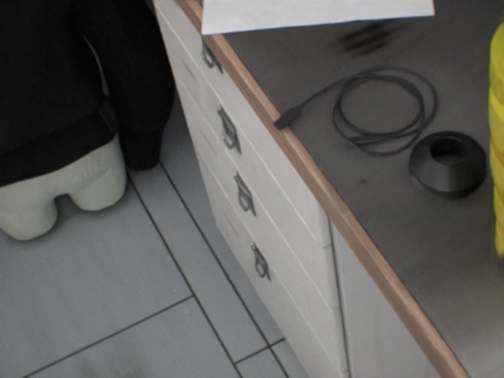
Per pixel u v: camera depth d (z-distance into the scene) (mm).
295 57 1181
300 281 1484
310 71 1164
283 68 1173
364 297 1363
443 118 1097
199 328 2022
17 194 2040
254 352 1974
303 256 1382
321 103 1133
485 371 908
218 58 1247
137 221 2204
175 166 2284
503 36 829
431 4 1206
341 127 1108
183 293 2077
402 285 977
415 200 1036
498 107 823
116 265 2141
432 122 1095
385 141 1088
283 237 1460
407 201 1037
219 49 1219
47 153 1984
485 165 1033
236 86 1293
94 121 1994
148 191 2251
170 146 2322
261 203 1493
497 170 875
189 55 1498
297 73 1165
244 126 1358
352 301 1355
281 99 1144
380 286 1018
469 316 945
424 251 997
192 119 1734
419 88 1127
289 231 1394
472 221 1010
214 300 2057
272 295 1787
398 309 992
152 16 1977
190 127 1793
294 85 1154
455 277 974
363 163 1074
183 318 2041
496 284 962
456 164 1019
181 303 2063
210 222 2177
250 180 1492
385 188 1050
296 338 1755
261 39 1207
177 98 2410
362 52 1172
